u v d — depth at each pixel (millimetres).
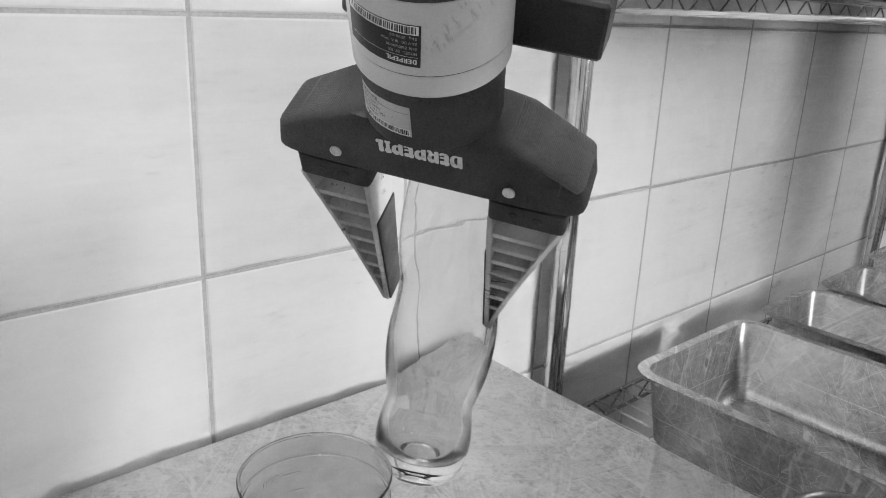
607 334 990
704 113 1007
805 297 1123
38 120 488
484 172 314
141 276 560
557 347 875
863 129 1373
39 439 541
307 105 335
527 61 765
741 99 1061
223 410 636
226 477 560
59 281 522
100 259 537
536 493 556
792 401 971
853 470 682
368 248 408
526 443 620
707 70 985
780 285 1308
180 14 529
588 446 619
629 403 988
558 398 694
